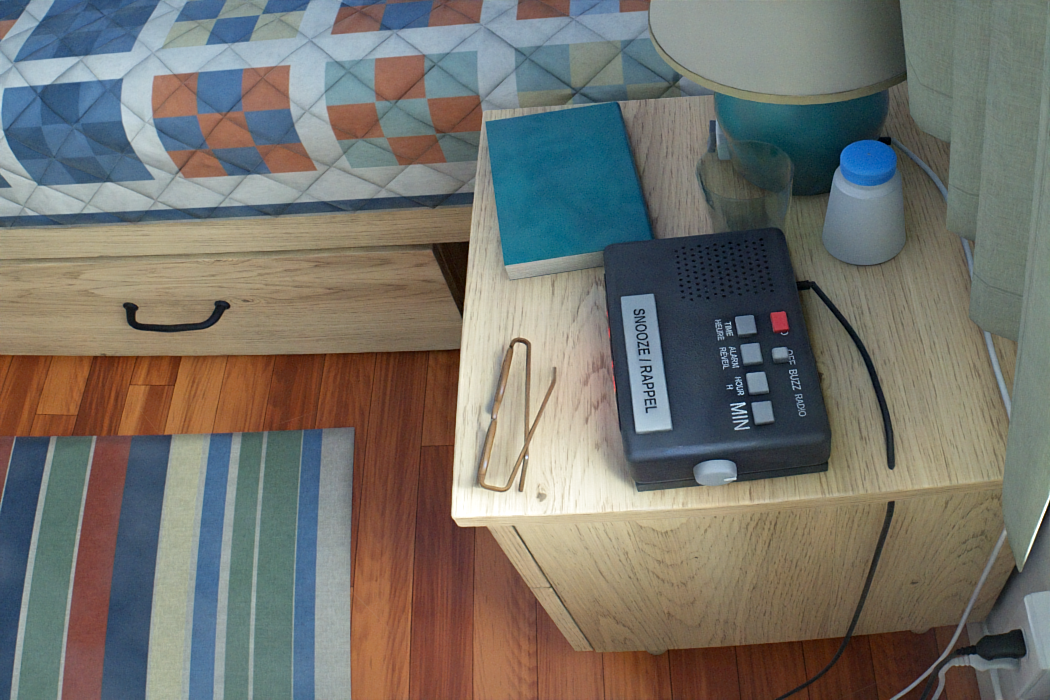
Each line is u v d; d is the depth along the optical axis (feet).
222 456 4.467
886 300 2.845
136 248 4.228
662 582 2.889
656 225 3.064
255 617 3.876
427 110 3.730
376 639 3.843
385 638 3.848
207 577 4.003
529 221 2.993
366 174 3.947
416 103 3.717
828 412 2.596
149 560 4.045
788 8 2.468
